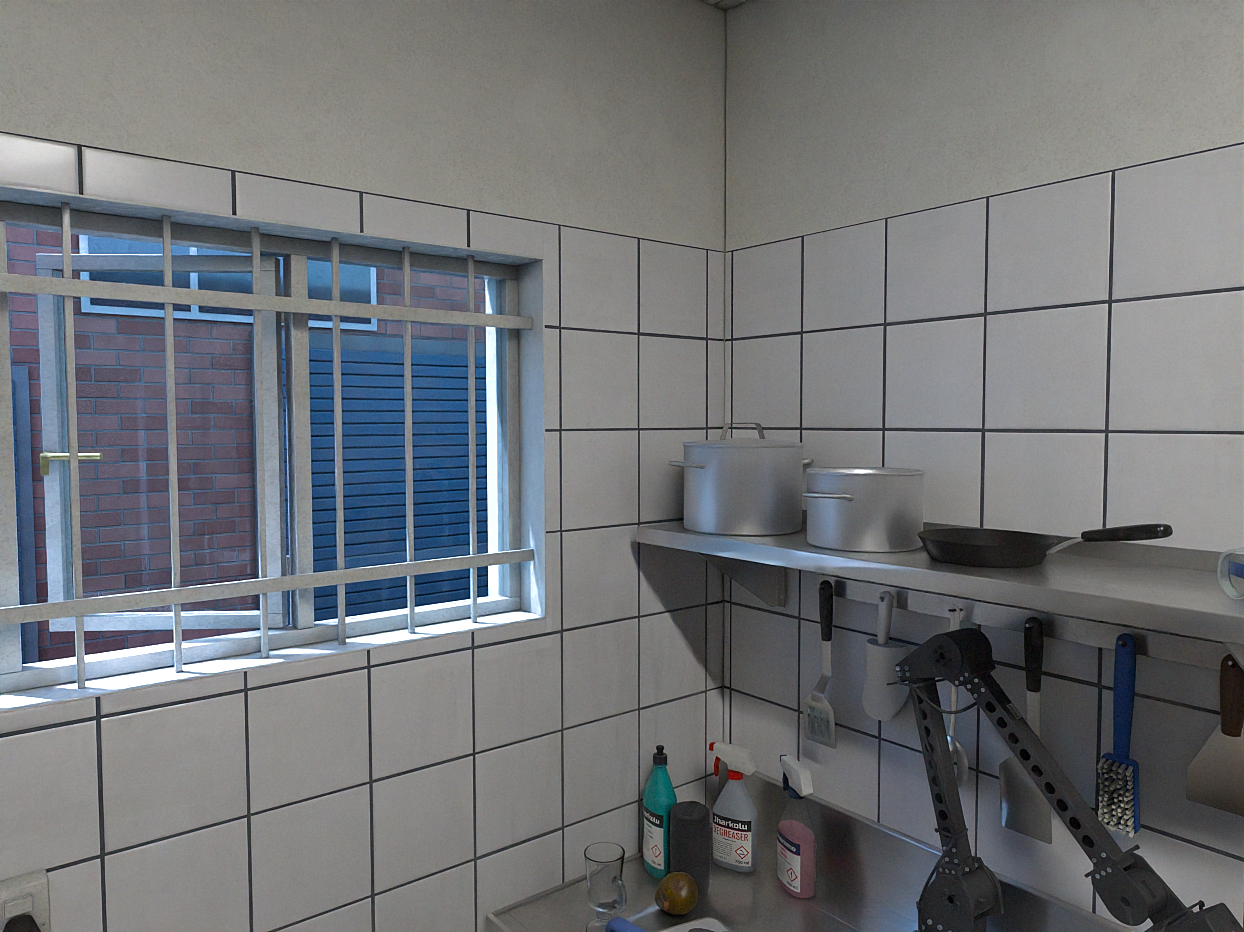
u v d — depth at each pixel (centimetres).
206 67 130.0
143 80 124.9
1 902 114.4
